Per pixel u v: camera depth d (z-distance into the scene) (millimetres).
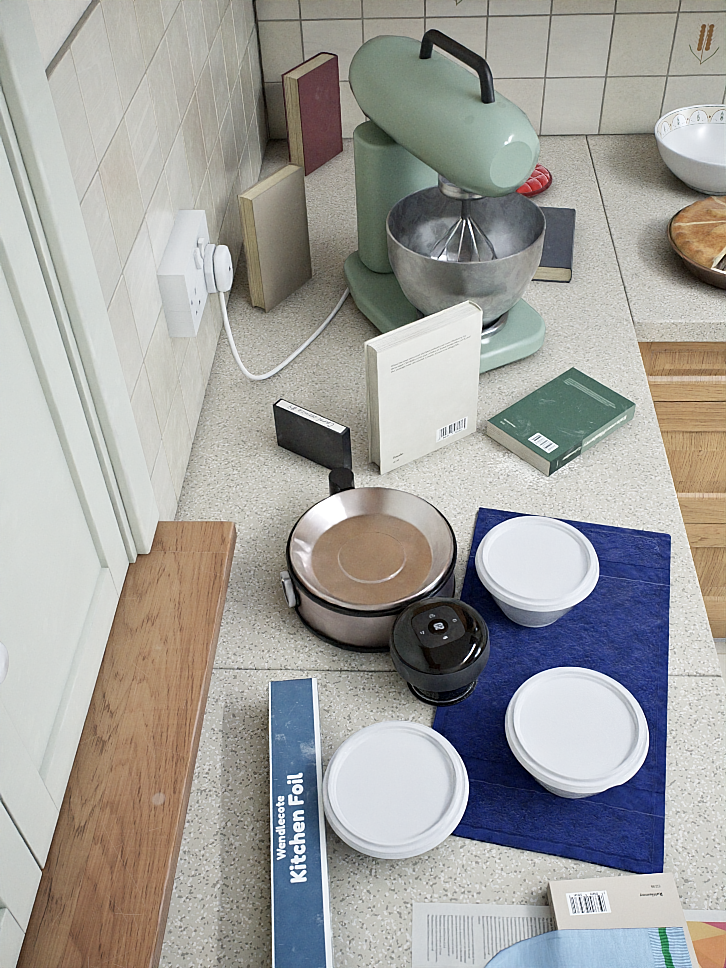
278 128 1935
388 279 1513
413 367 1179
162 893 815
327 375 1415
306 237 1541
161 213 1152
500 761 968
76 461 903
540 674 953
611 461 1269
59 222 806
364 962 842
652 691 1019
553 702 932
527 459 1269
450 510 1217
